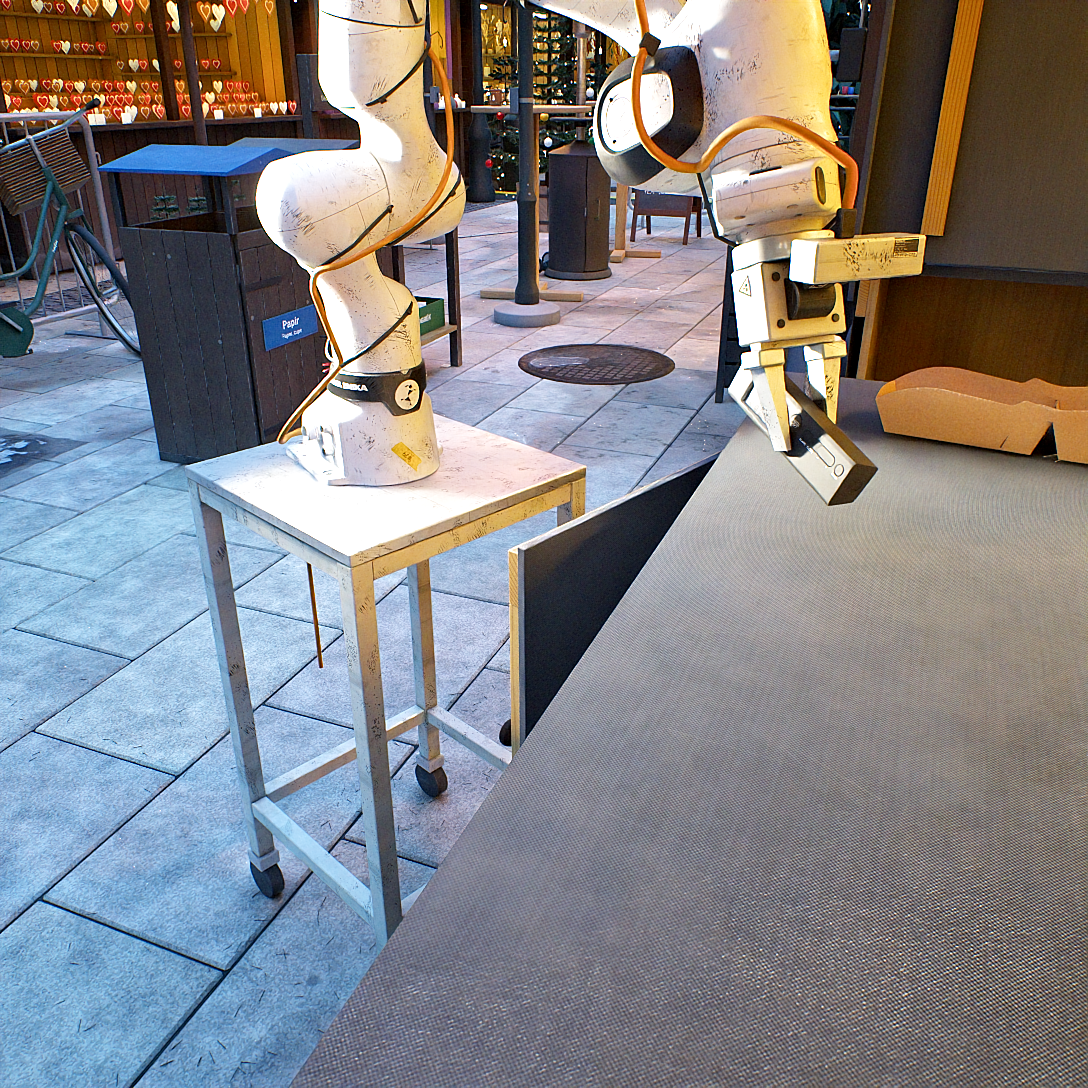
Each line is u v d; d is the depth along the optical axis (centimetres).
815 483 66.0
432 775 177.2
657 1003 36.1
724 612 62.8
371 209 107.0
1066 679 55.7
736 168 64.0
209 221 342.8
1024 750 49.8
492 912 40.0
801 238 64.0
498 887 41.3
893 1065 33.8
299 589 254.7
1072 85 165.3
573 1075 33.4
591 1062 33.9
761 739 50.6
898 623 61.5
